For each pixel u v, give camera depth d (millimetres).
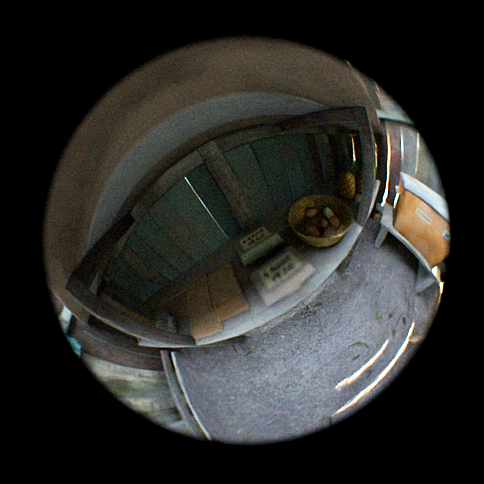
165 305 430
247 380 263
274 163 477
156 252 485
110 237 145
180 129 96
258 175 492
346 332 264
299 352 336
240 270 414
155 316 391
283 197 617
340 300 437
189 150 249
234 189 433
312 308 513
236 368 361
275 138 389
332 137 423
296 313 543
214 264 496
